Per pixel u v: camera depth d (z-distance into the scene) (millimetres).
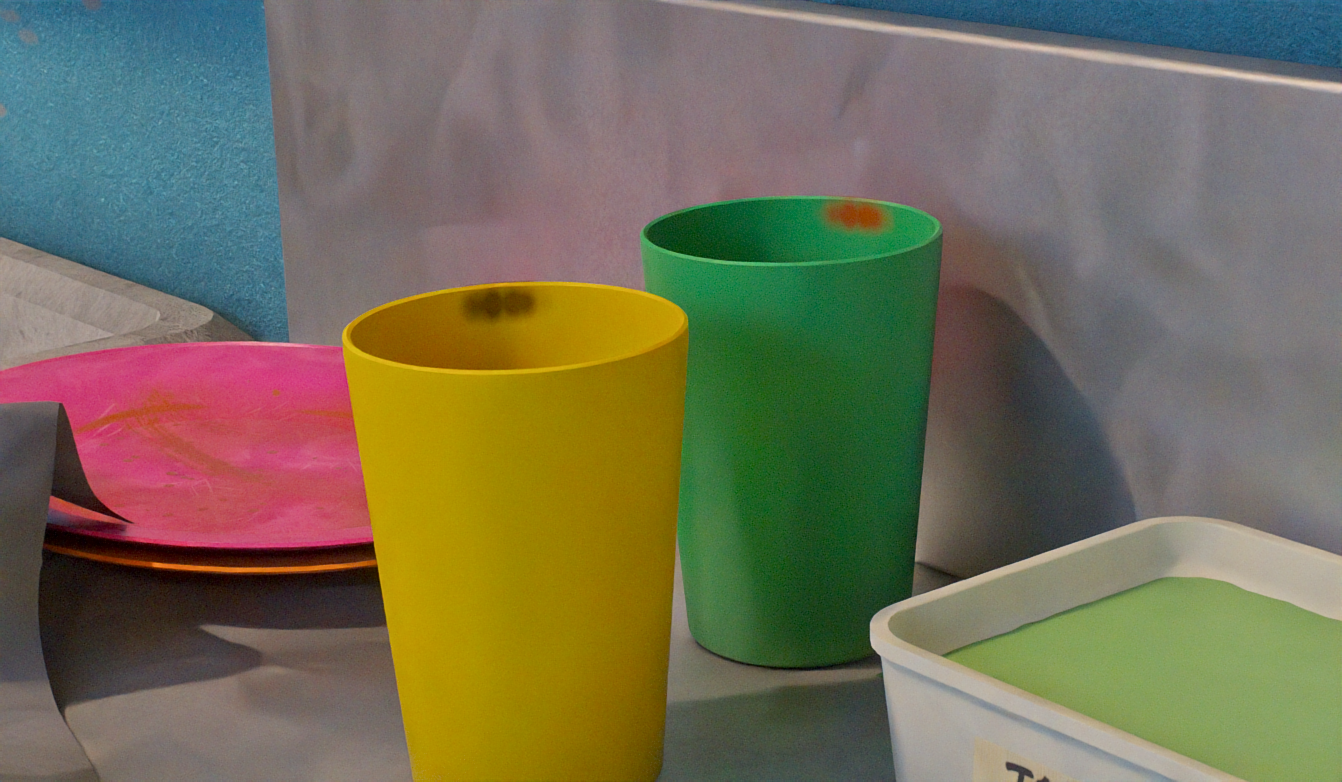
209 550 762
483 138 890
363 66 939
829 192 760
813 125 759
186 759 649
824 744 645
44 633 735
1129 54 665
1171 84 653
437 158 914
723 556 686
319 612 744
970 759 577
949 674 572
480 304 639
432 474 577
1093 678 601
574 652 590
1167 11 679
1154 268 670
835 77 748
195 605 753
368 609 745
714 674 690
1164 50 668
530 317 641
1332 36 640
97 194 1173
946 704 579
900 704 592
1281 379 645
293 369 918
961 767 581
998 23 726
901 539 692
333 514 797
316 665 706
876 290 657
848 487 673
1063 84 681
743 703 671
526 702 593
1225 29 665
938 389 741
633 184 831
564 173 858
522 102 868
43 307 1145
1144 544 656
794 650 688
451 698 597
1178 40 678
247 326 1091
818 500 673
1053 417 708
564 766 600
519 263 889
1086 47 676
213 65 1068
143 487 830
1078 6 702
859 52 738
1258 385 651
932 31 716
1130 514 694
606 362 570
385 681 693
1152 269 670
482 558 580
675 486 604
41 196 1217
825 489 672
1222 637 623
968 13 734
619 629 595
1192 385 668
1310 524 647
